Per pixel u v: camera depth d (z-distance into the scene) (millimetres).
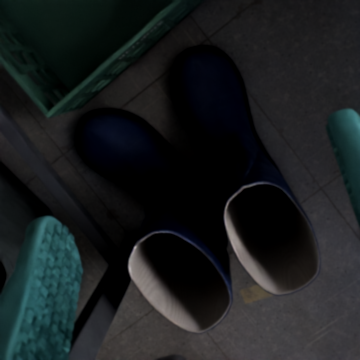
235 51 1003
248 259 732
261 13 989
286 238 851
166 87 1022
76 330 687
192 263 903
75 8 1003
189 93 971
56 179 916
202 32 1002
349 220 1040
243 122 945
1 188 968
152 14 996
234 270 1071
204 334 1097
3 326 147
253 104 1017
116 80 1026
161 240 894
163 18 827
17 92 1042
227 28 998
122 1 996
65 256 179
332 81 1001
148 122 1035
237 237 759
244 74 1009
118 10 999
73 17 1006
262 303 1078
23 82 847
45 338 154
